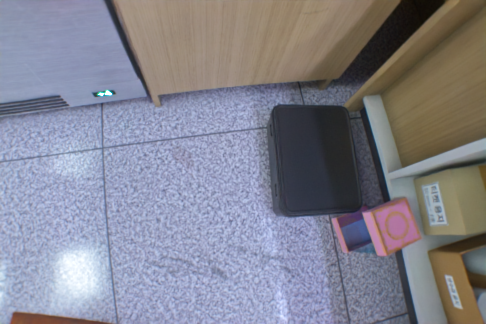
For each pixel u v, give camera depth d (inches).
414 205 27.25
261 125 32.71
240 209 30.00
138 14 17.11
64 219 27.68
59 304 25.50
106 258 27.20
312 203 26.69
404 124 26.99
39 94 24.86
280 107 28.89
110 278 26.74
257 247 29.15
